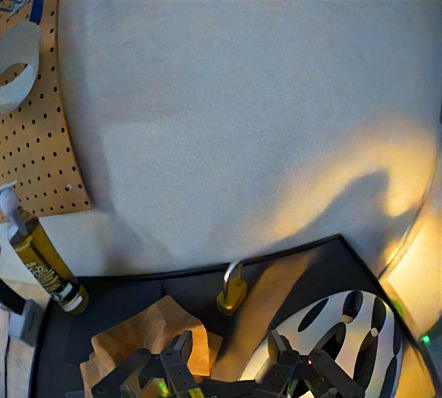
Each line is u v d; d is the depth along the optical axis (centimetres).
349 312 18.2
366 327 10.4
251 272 31.8
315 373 7.2
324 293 25.8
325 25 16.1
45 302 27.5
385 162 31.3
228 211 29.3
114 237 28.1
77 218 24.9
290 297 26.5
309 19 15.7
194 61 17.8
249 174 26.6
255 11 15.2
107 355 13.6
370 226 43.3
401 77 20.3
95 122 18.8
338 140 26.2
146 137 21.3
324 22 15.8
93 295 26.4
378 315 12.3
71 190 20.1
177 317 21.4
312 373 7.3
